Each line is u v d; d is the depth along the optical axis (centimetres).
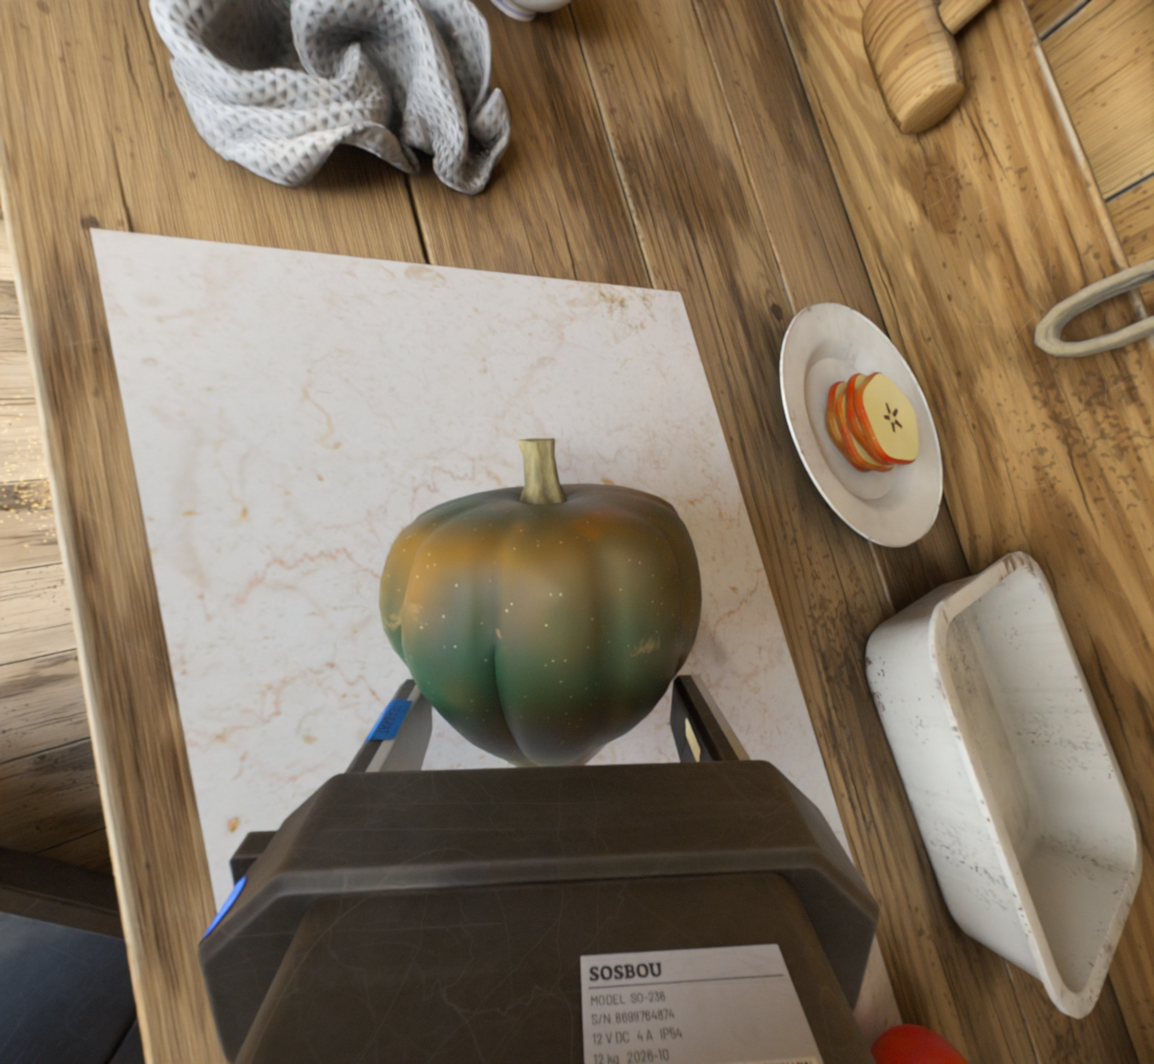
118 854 14.7
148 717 15.7
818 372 38.2
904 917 30.7
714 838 9.1
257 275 20.0
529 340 25.9
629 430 27.9
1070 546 38.1
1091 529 36.9
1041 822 39.5
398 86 23.7
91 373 16.8
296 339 20.2
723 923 7.9
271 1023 6.5
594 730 14.3
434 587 13.2
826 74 46.5
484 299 25.1
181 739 15.9
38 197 17.1
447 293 24.1
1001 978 34.2
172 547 16.8
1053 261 36.2
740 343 35.1
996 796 37.9
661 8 39.4
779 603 31.3
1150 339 33.0
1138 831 36.5
